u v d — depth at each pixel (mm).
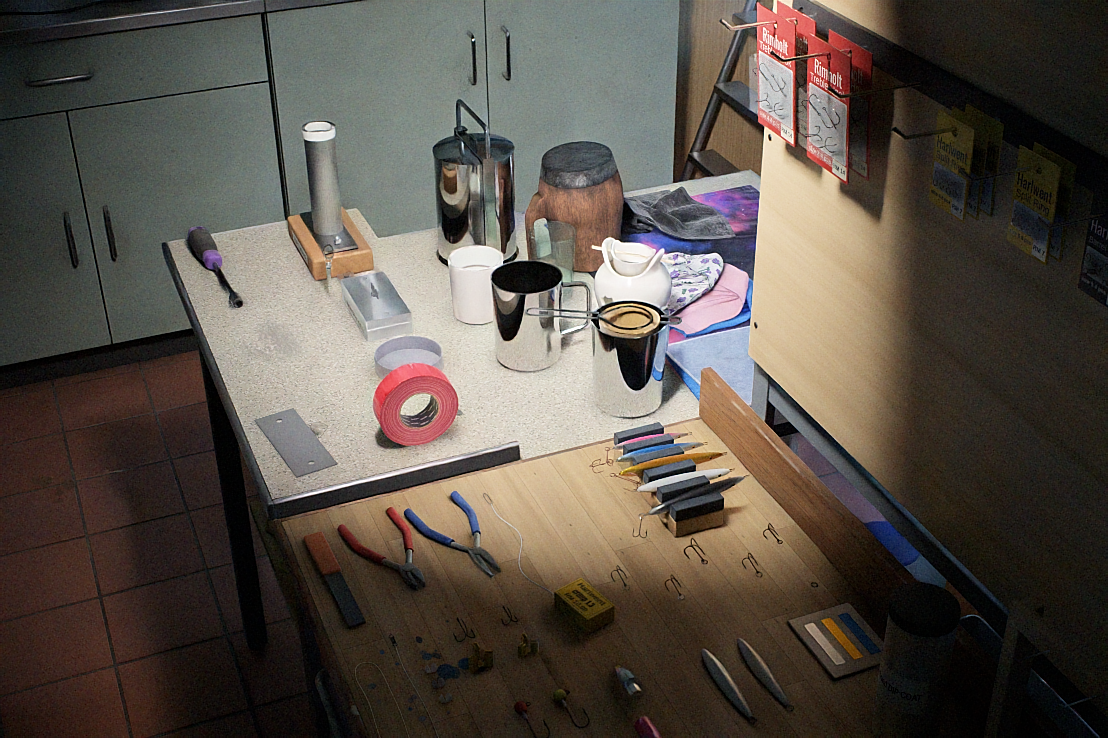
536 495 1660
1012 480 1319
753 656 1420
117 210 3174
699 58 3971
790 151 1567
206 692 2514
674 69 3545
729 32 3967
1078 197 1158
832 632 1454
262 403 1829
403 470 1704
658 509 1587
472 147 2197
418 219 3474
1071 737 1664
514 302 1941
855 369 1536
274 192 3297
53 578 2778
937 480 1434
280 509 1660
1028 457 1290
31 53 2942
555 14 3350
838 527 1520
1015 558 1340
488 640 1455
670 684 1400
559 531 1603
